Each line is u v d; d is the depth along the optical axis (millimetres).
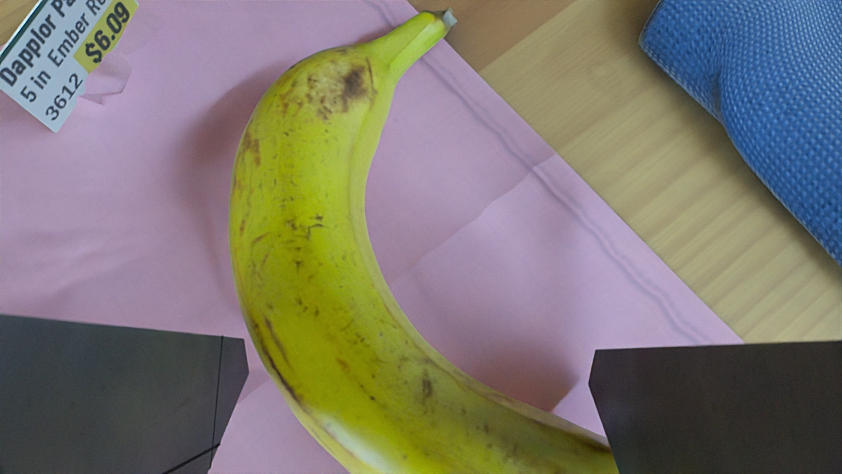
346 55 160
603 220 167
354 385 125
